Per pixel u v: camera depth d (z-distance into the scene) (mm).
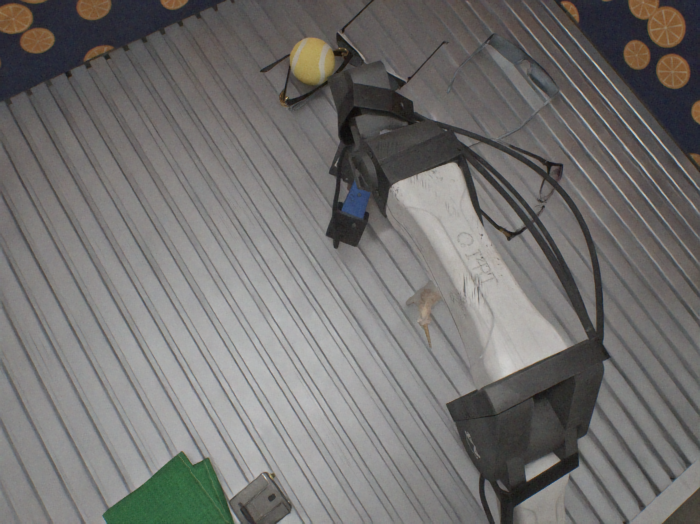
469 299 382
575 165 832
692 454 715
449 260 395
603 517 678
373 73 474
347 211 609
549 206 798
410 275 742
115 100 767
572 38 899
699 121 805
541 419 397
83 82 770
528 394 345
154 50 800
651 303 772
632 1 794
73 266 704
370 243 749
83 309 678
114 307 684
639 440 712
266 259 725
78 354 662
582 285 769
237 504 618
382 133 488
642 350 749
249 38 823
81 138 757
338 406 680
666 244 803
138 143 753
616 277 791
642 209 816
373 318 719
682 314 773
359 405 684
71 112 754
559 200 813
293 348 695
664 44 787
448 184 423
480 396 355
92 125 752
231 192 747
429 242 409
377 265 741
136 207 725
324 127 800
